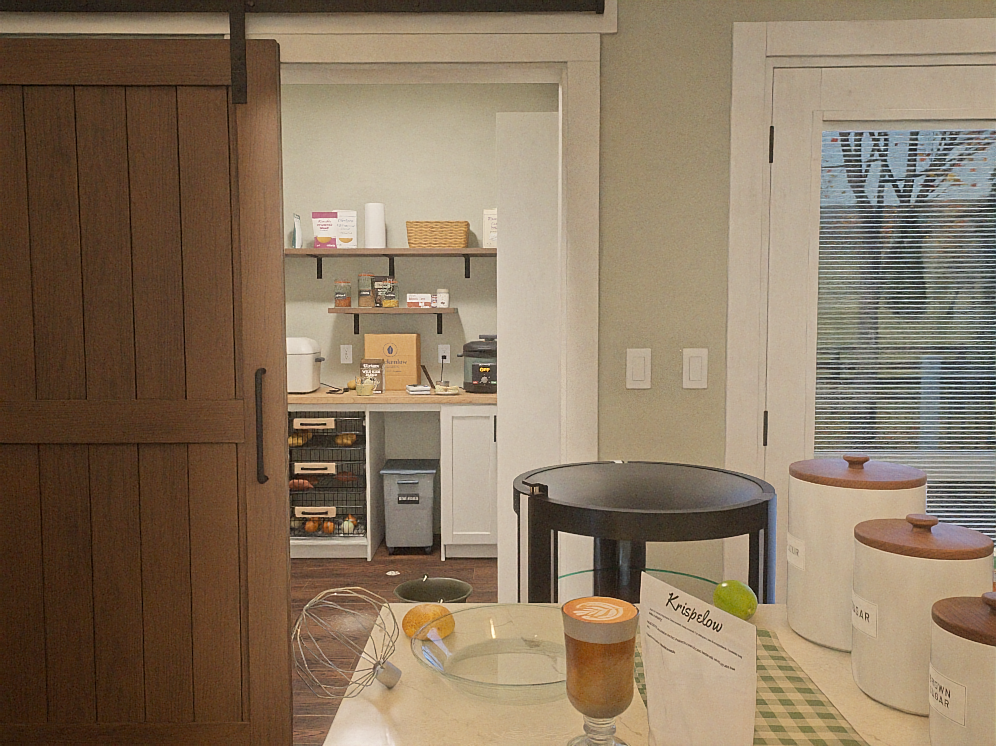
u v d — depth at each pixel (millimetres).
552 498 1422
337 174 5039
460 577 4314
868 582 938
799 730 867
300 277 5083
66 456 2333
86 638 2367
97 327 2308
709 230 2332
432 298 4969
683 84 2306
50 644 2370
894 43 2276
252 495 2324
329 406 4560
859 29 2274
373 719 902
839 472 1099
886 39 2276
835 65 2299
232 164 2274
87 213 2287
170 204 2283
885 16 2289
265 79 2247
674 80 2305
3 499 2343
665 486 1496
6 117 2272
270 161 2261
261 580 2340
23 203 2287
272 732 2369
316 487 5116
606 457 2378
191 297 2300
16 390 2322
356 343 5107
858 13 2289
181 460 2331
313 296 5090
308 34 2290
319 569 4461
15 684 2378
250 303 2288
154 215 2286
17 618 2365
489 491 4570
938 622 805
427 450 5147
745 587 1175
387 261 5071
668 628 679
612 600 851
